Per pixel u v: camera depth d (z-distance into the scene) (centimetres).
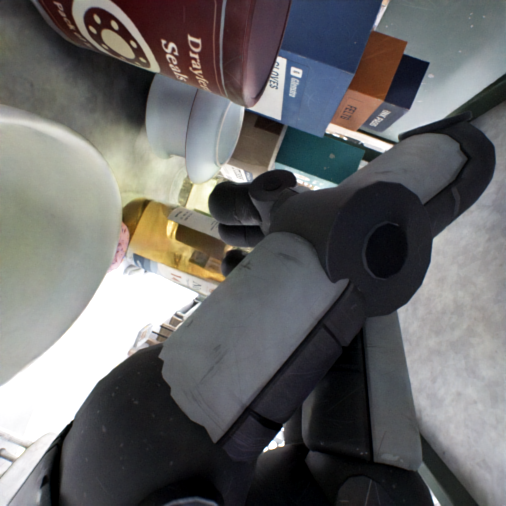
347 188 5.5
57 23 14.4
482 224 29.8
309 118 32.7
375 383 6.3
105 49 15.2
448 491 20.0
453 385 25.7
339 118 33.5
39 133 10.6
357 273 5.2
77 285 15.3
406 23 38.8
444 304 30.9
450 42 39.0
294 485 5.5
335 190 5.8
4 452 169.2
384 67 25.7
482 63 40.3
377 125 32.1
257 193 12.5
